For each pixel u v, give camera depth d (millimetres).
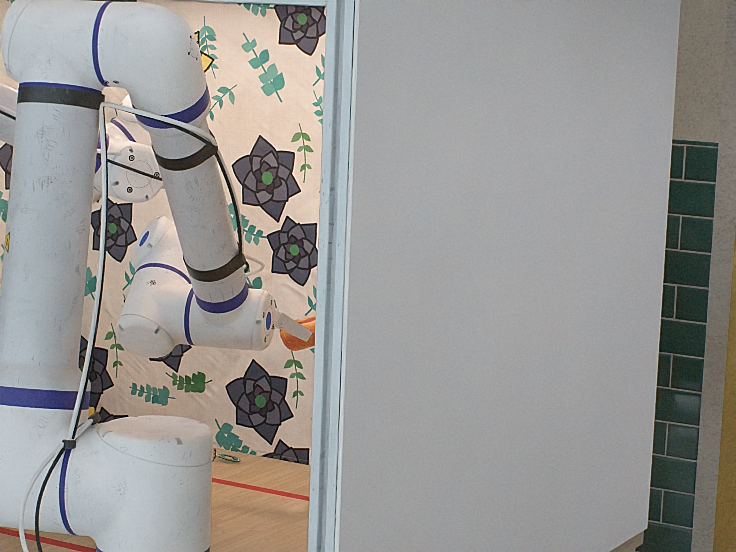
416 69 2304
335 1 2180
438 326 2433
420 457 2429
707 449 3989
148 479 2437
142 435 2457
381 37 2219
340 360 2232
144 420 2544
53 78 2523
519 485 2718
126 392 3776
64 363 2532
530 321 2688
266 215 3553
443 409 2472
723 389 3956
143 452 2433
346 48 2180
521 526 2741
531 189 2642
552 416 2797
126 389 3775
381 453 2333
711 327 3954
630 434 3095
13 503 2492
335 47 2188
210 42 3576
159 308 2938
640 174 3006
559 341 2789
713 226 3927
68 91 2526
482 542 2627
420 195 2349
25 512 2495
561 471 2851
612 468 3039
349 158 2194
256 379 3607
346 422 2246
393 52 2249
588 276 2861
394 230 2299
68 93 2526
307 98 3477
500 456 2648
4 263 2547
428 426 2439
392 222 2293
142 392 3755
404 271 2334
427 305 2399
